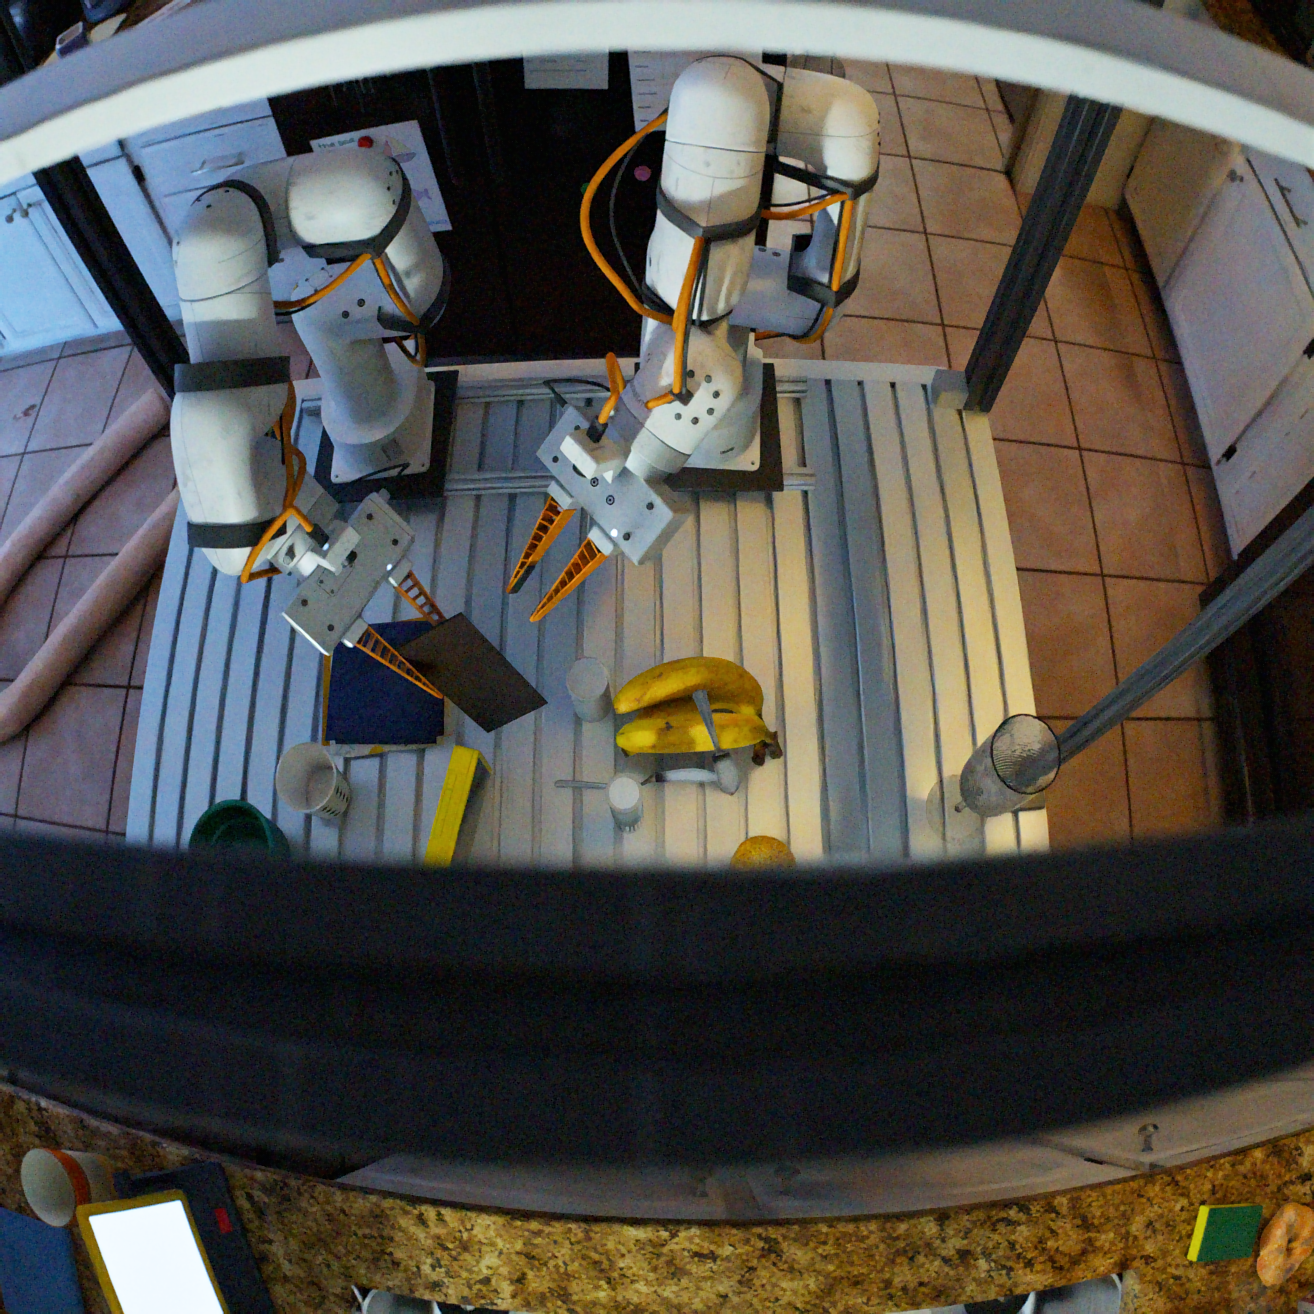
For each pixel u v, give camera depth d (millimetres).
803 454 1129
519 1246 707
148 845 119
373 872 118
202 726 997
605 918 117
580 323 1902
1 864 116
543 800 978
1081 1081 109
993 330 1008
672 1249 710
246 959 115
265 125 1521
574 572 808
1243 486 1785
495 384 1128
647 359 741
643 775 989
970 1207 730
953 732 1007
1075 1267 692
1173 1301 668
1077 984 122
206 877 117
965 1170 1090
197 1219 683
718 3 164
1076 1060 110
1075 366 2140
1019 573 1941
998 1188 908
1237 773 1681
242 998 120
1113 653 1885
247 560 695
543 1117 108
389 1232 706
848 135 669
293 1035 117
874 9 163
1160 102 173
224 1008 119
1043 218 822
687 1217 854
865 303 2180
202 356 628
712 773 970
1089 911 117
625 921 117
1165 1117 1269
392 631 1017
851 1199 936
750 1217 932
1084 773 1795
